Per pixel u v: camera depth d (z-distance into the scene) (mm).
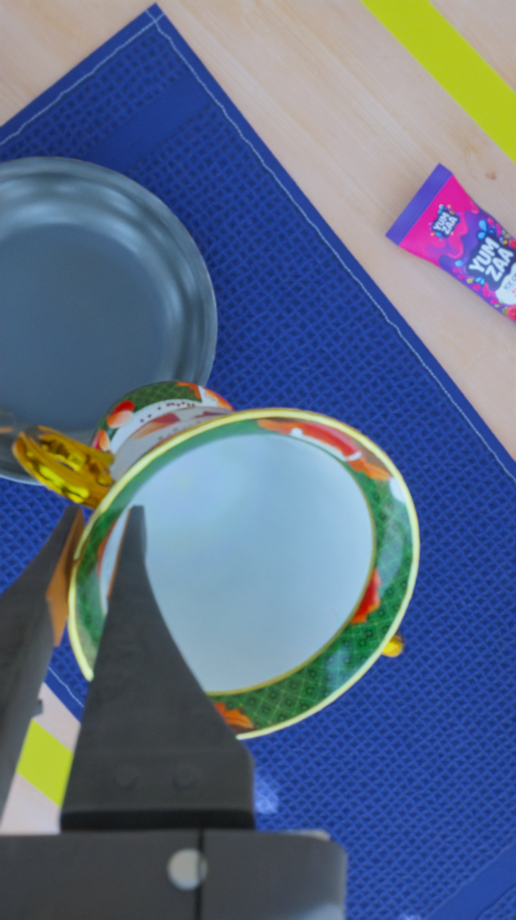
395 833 548
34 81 498
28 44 496
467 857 554
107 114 501
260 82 512
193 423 234
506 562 544
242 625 264
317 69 515
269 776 536
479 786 552
